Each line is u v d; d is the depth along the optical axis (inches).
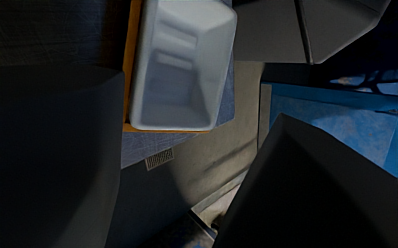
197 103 7.69
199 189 62.21
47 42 5.41
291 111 62.08
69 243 1.98
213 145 61.44
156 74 6.70
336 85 84.81
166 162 51.45
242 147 71.63
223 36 7.15
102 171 2.13
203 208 65.56
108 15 6.17
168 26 6.48
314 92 55.30
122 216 47.00
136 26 5.42
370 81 75.53
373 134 47.24
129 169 45.22
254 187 2.02
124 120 5.84
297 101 59.73
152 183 50.22
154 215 53.15
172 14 6.52
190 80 7.63
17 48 5.07
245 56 46.88
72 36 5.73
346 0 26.54
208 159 61.52
